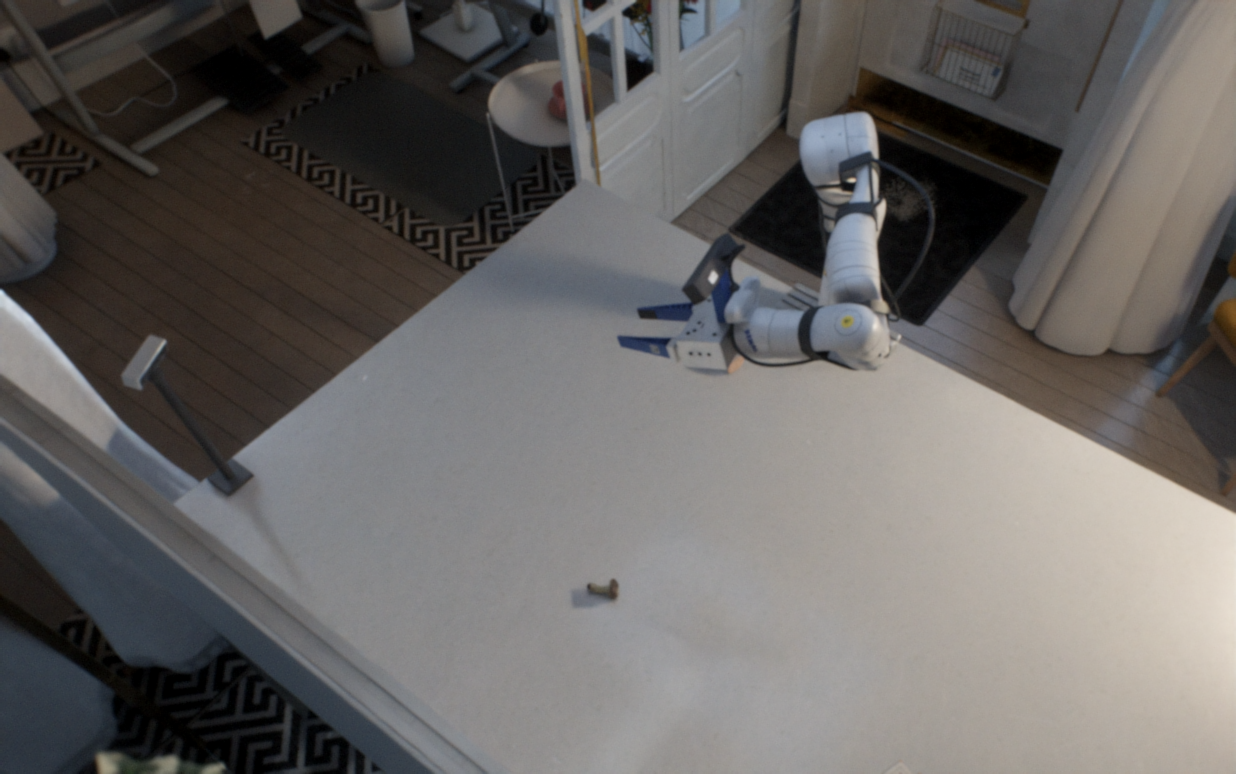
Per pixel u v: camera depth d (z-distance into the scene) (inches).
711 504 73.98
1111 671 66.90
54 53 153.28
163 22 149.41
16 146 150.11
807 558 71.45
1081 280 120.32
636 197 132.09
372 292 135.02
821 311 52.43
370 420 78.10
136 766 21.83
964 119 148.06
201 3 152.47
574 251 89.09
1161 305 121.49
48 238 134.63
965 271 138.35
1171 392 126.55
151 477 88.87
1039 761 63.40
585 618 68.59
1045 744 64.02
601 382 80.56
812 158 55.66
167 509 45.62
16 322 73.41
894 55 148.50
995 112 144.34
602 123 117.34
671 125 129.96
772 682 66.09
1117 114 107.12
